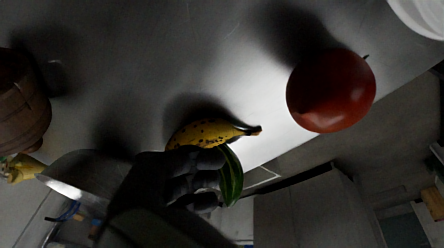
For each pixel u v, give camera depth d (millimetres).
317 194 1586
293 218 1687
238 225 2532
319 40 101
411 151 1392
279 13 94
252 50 117
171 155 102
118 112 191
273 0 89
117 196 53
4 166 319
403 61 95
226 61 127
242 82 140
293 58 116
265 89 142
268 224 1916
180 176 121
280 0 88
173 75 143
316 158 1701
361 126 1247
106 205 339
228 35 111
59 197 1257
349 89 65
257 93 146
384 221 2912
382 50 94
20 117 123
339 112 70
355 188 1710
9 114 111
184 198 129
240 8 96
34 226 918
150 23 109
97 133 238
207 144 160
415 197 2469
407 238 2354
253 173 837
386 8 75
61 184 267
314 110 75
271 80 134
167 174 96
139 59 134
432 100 898
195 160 114
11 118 114
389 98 985
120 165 234
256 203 2299
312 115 77
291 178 2126
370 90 66
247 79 137
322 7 85
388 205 2899
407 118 1080
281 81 133
